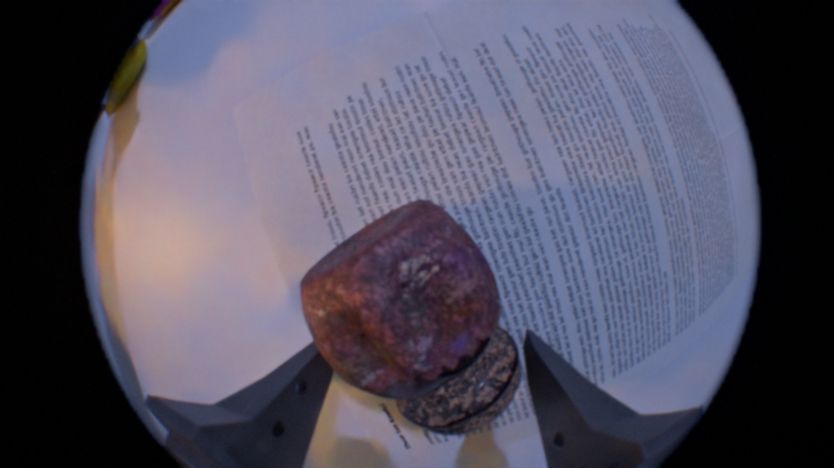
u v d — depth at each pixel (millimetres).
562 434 68
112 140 162
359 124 140
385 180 140
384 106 138
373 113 139
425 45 134
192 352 162
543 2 126
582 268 135
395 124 138
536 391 91
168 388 172
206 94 147
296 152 143
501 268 138
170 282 159
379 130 139
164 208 155
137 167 157
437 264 81
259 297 151
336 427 154
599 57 126
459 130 136
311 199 144
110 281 173
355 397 150
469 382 94
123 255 166
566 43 127
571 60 128
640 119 126
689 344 130
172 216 155
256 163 146
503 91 133
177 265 157
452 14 131
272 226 147
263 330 153
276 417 70
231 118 146
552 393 78
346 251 107
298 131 143
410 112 137
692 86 118
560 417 71
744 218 118
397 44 135
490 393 90
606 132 129
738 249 120
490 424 145
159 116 152
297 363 89
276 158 145
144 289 164
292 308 150
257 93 143
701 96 118
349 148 141
